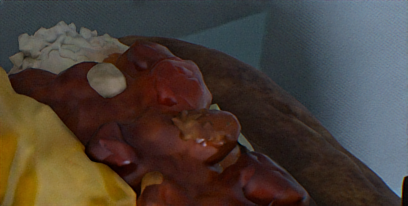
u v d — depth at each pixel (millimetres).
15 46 254
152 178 160
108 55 190
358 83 246
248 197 160
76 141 167
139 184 163
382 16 243
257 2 246
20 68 196
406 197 157
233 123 166
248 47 247
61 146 167
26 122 172
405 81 245
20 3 252
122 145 164
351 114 248
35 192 166
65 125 170
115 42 194
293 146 184
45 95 179
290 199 159
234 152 175
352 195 177
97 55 189
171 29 249
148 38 210
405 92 245
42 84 184
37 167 167
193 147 165
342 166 182
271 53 247
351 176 181
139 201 159
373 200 177
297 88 248
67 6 251
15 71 197
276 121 188
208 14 247
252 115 188
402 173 249
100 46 192
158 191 159
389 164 249
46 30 198
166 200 159
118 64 182
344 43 245
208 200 160
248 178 160
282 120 189
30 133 171
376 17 243
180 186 162
